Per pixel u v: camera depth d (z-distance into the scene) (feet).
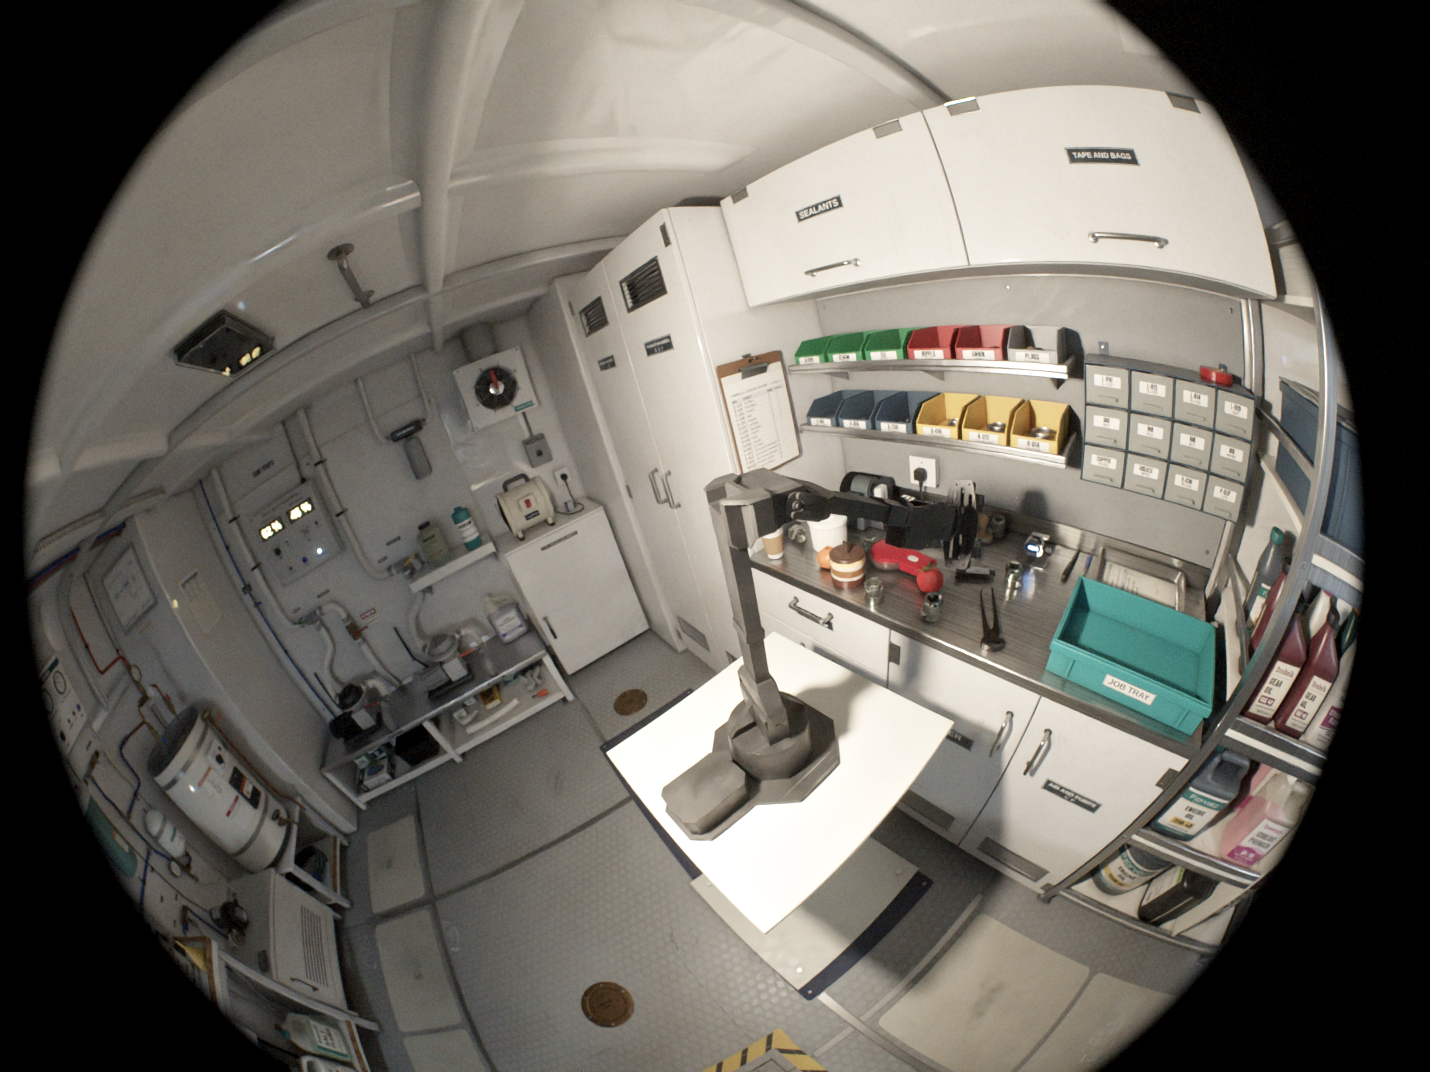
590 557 6.881
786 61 1.075
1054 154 0.822
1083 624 1.828
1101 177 0.691
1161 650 1.314
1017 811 2.036
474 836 4.391
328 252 1.450
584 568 6.864
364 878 3.446
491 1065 1.196
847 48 0.818
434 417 5.815
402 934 2.707
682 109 1.513
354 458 5.169
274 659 4.624
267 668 4.285
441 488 6.160
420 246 2.056
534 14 0.508
